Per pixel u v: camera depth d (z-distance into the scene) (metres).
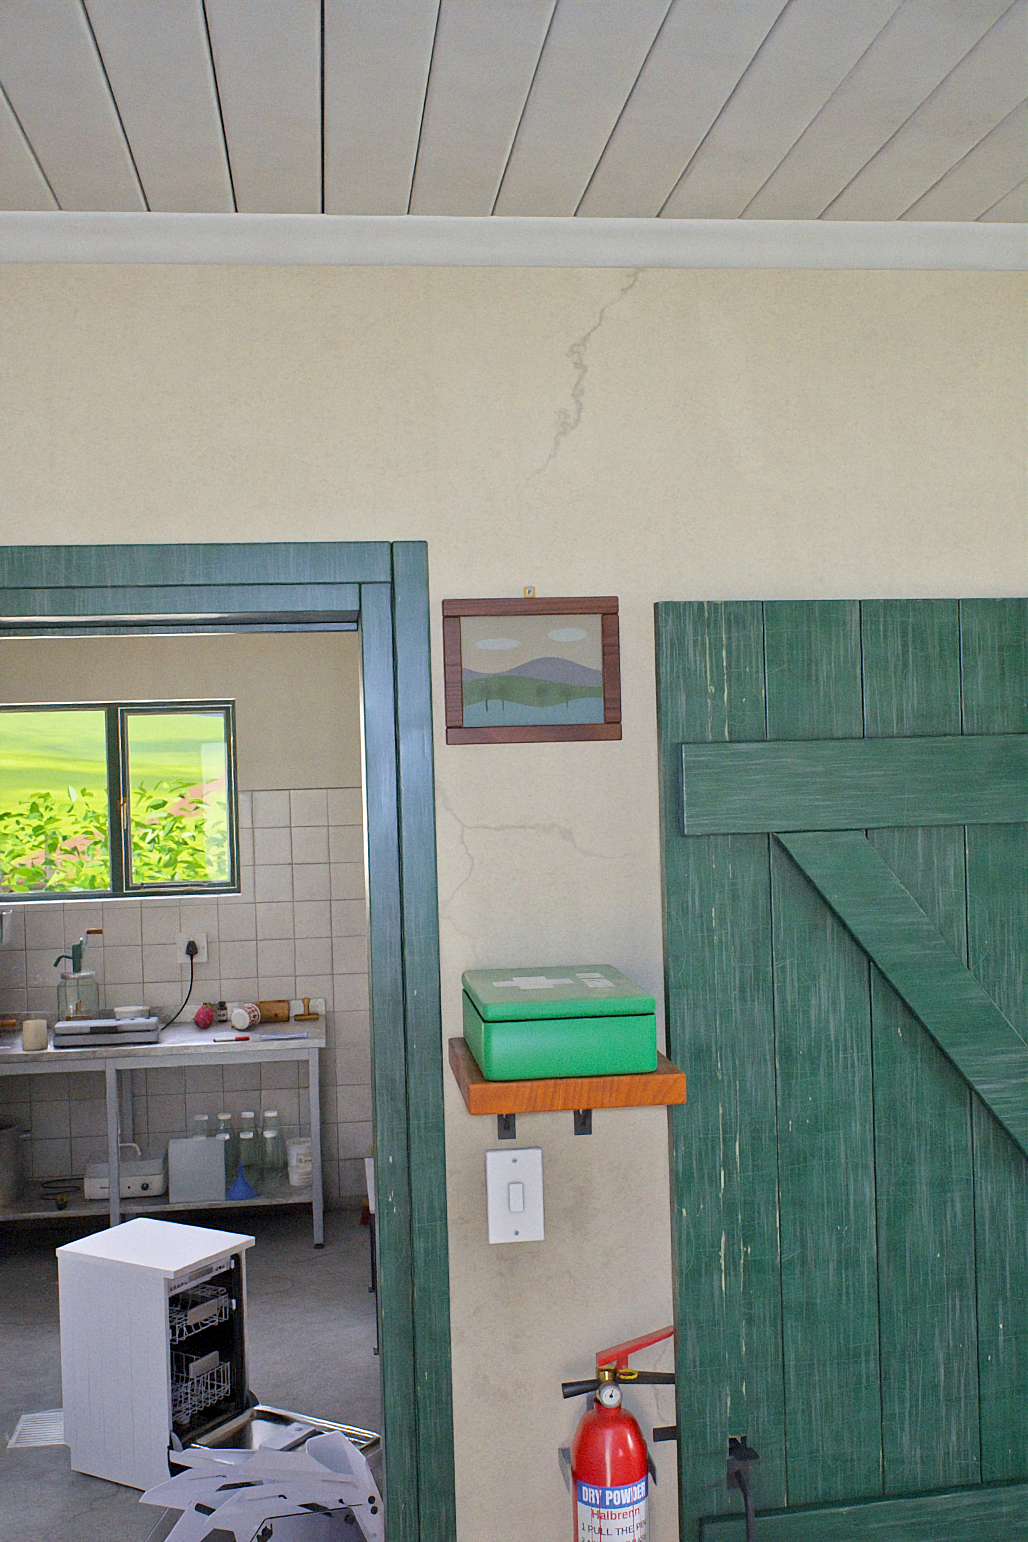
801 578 2.042
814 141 1.729
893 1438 1.968
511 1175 1.986
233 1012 6.231
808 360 2.041
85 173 1.763
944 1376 1.980
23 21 1.398
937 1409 1.978
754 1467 1.934
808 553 2.043
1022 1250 1.999
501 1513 2.004
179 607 1.943
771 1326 1.937
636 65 1.525
